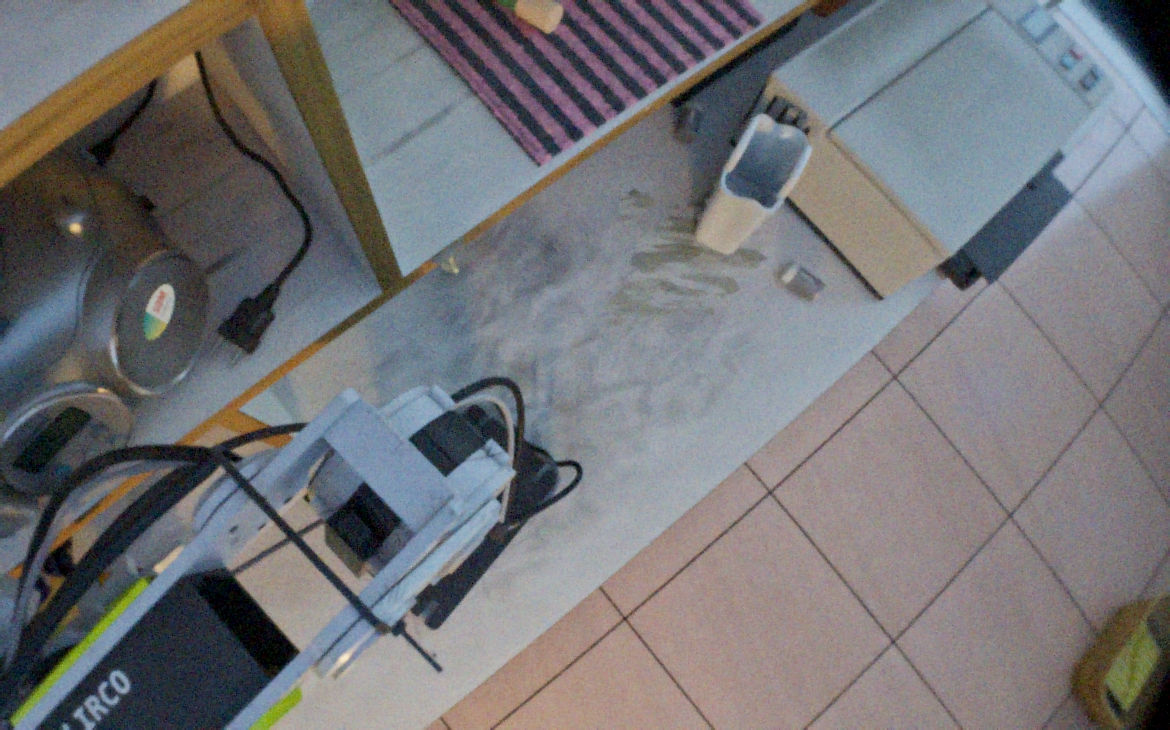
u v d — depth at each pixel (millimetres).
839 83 648
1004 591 1349
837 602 1350
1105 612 1331
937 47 662
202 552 226
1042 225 714
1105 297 1520
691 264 748
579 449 698
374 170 522
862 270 726
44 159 394
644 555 1377
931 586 1355
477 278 745
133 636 224
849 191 667
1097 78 657
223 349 487
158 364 429
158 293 410
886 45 662
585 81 537
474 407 698
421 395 305
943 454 1425
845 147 633
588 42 547
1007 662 1312
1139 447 1425
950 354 1482
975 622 1335
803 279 717
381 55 549
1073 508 1392
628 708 1303
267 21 229
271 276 501
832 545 1379
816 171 689
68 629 363
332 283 499
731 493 1407
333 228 503
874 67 654
